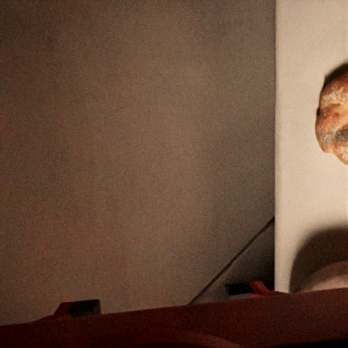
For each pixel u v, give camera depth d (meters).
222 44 0.548
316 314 0.123
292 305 0.131
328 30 0.451
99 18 0.405
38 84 0.362
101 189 0.417
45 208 0.373
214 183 0.551
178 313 0.134
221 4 0.542
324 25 0.452
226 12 0.550
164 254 0.489
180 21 0.487
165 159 0.482
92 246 0.413
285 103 0.484
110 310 0.434
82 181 0.400
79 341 0.122
